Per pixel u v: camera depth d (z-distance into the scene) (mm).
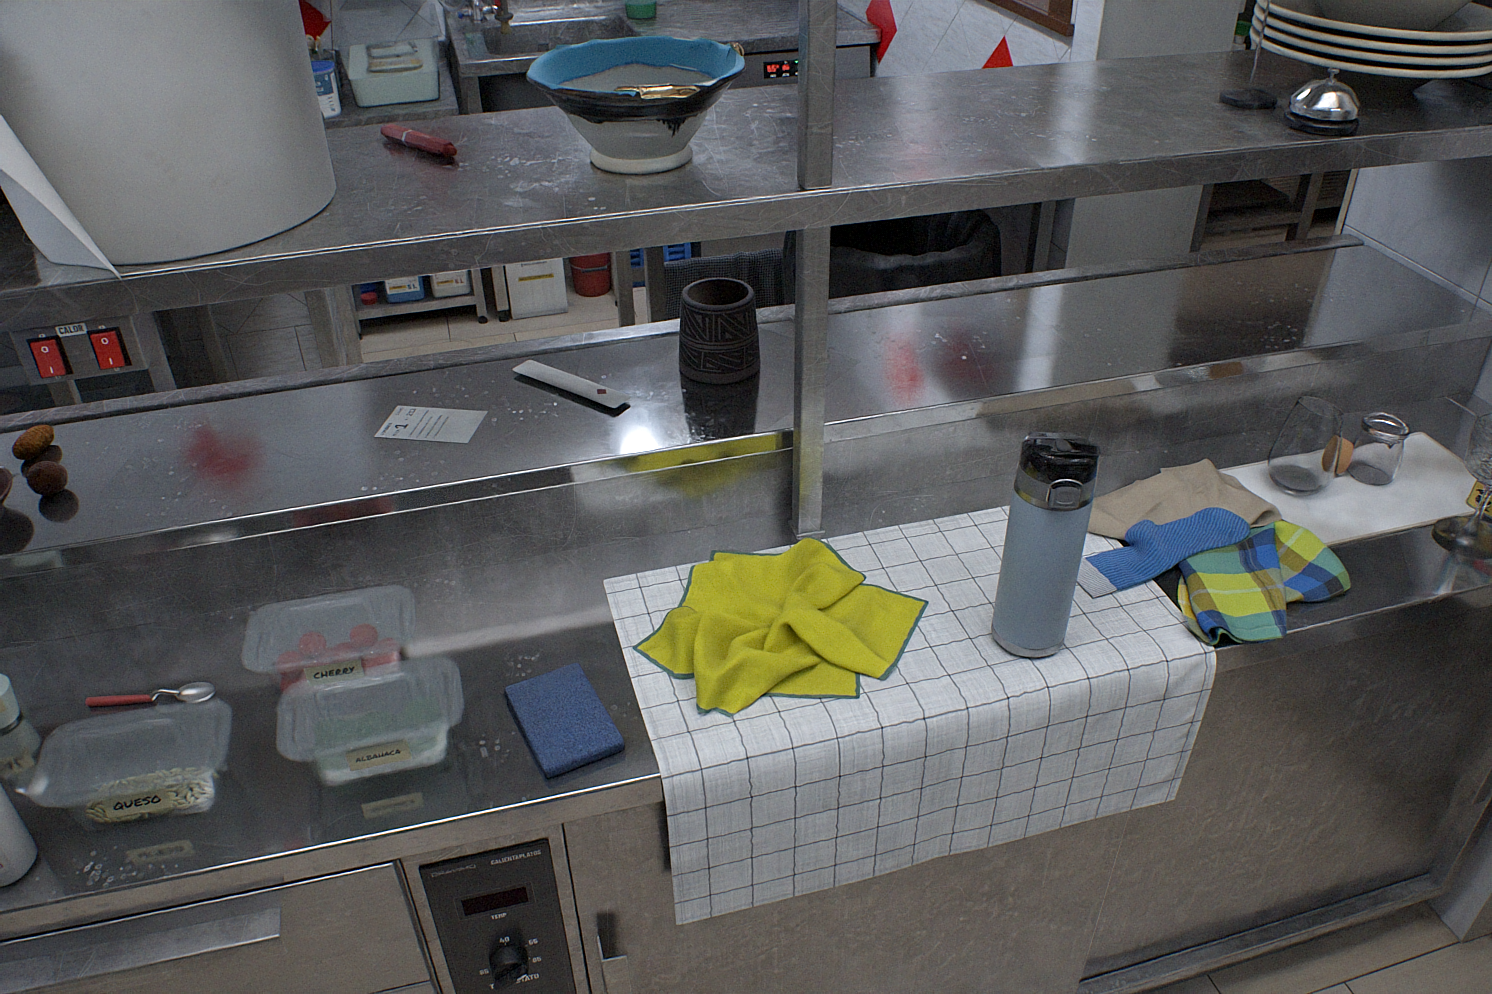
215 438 1385
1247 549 1333
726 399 1444
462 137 1327
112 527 1234
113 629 1283
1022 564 1156
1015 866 1409
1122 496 1446
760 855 1194
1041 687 1188
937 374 1491
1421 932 1910
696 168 1222
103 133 964
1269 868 1649
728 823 1150
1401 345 1591
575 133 1331
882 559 1370
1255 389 1562
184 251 1037
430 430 1391
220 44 975
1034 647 1206
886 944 1429
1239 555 1332
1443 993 1814
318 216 1126
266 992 1121
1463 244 1673
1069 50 2634
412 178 1212
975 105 1406
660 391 1463
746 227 1162
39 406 3031
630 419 1407
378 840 1047
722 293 1504
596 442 1364
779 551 1387
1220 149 1264
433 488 1294
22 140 981
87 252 1026
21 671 1226
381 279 1088
